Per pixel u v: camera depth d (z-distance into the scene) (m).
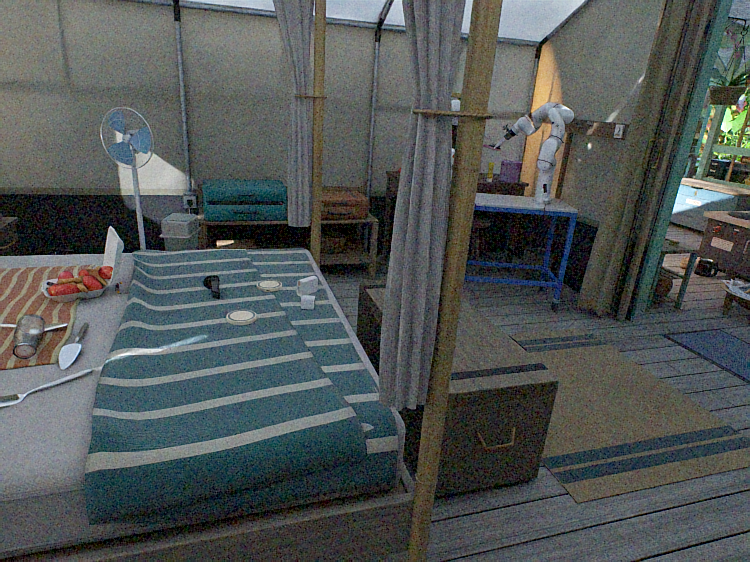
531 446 1.730
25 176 3.290
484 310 3.301
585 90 3.544
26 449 1.037
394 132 3.916
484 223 3.804
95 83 3.217
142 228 3.297
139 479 1.012
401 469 1.276
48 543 1.025
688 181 6.107
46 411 1.158
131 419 1.122
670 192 3.050
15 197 3.315
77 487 1.001
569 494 1.773
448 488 1.684
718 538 1.634
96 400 1.146
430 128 0.882
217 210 3.225
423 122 0.878
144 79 3.290
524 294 3.630
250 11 3.284
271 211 3.331
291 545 1.182
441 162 0.911
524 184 3.804
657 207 3.001
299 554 1.200
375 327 2.180
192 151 3.535
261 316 1.705
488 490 1.765
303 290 1.886
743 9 5.332
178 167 3.544
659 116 2.780
